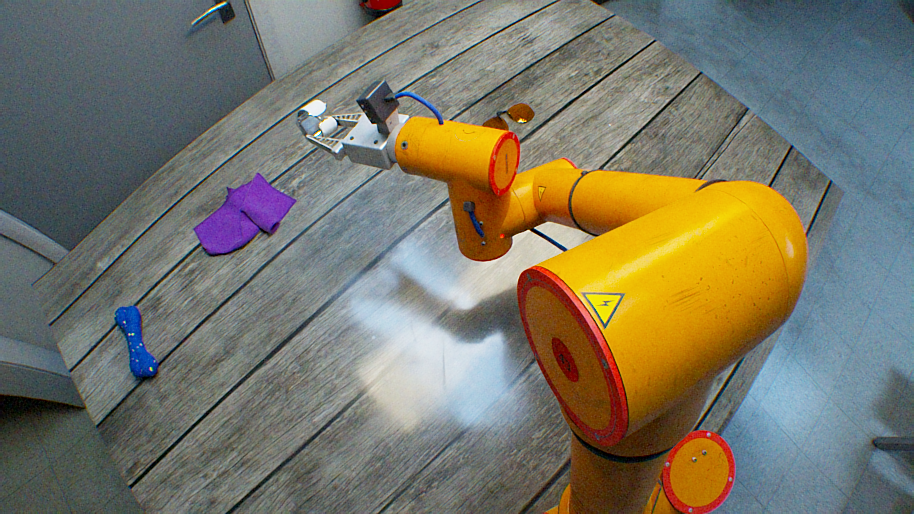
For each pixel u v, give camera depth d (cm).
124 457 72.6
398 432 77.7
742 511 146.8
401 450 76.5
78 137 101.8
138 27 94.6
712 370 24.4
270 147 101.3
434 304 87.0
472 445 77.1
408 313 86.2
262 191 95.2
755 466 153.8
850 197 209.0
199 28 108.9
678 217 26.4
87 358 80.0
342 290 87.8
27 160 95.1
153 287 87.0
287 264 89.7
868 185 213.4
